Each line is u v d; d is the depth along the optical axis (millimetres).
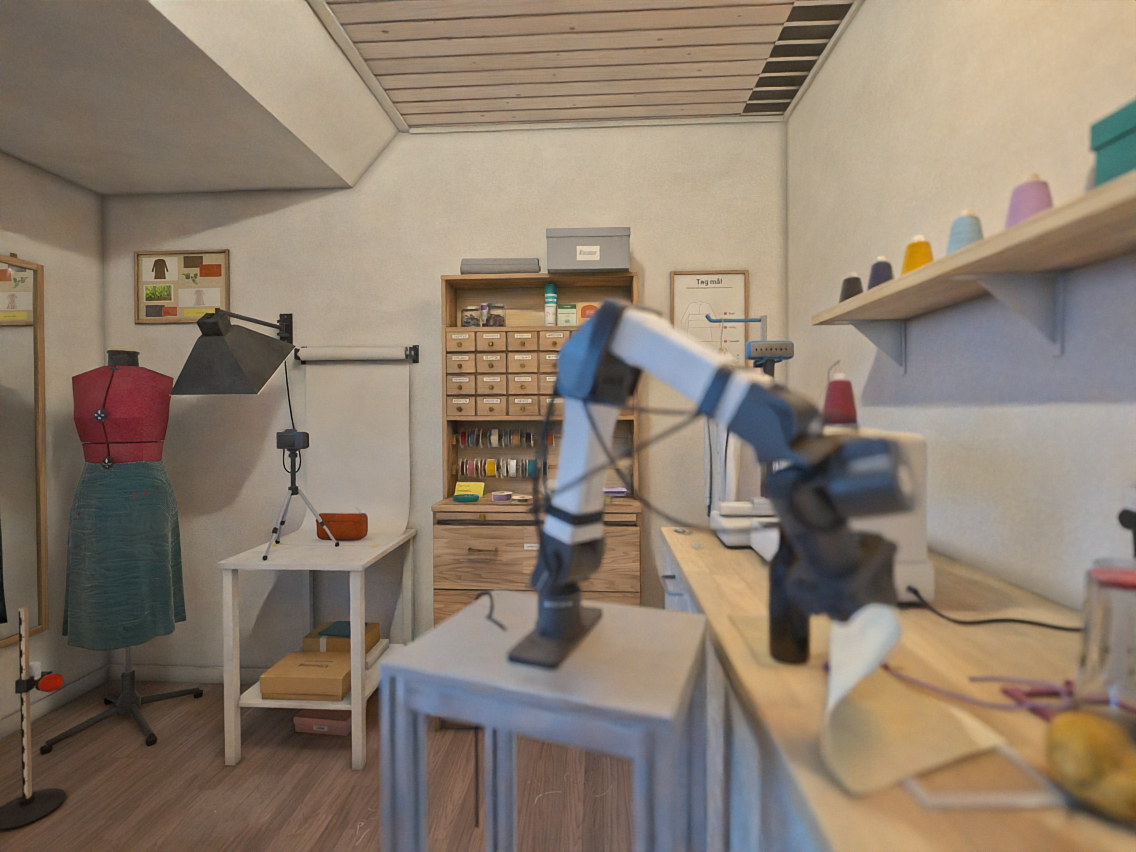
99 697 2423
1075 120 940
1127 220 701
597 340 659
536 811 1725
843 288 1498
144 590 2144
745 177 2398
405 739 686
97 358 2544
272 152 2154
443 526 2130
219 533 2554
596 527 744
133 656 2586
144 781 1868
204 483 2556
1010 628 864
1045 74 1003
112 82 1688
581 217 2441
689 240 2415
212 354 2031
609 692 620
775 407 522
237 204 2532
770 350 1783
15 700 2174
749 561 1260
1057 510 982
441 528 2131
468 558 2126
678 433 2427
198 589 2563
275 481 2536
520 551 2114
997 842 436
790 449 509
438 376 2486
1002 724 600
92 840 1608
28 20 1417
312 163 2252
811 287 2114
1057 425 982
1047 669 727
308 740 2104
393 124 2416
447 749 2046
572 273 2239
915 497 484
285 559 1977
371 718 2255
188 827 1660
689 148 2410
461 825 1668
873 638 618
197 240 2545
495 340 2270
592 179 2436
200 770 1926
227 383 2034
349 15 1761
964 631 854
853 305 1310
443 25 1810
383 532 2389
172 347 2558
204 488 2556
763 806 658
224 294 2533
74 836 1623
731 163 2401
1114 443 872
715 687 927
